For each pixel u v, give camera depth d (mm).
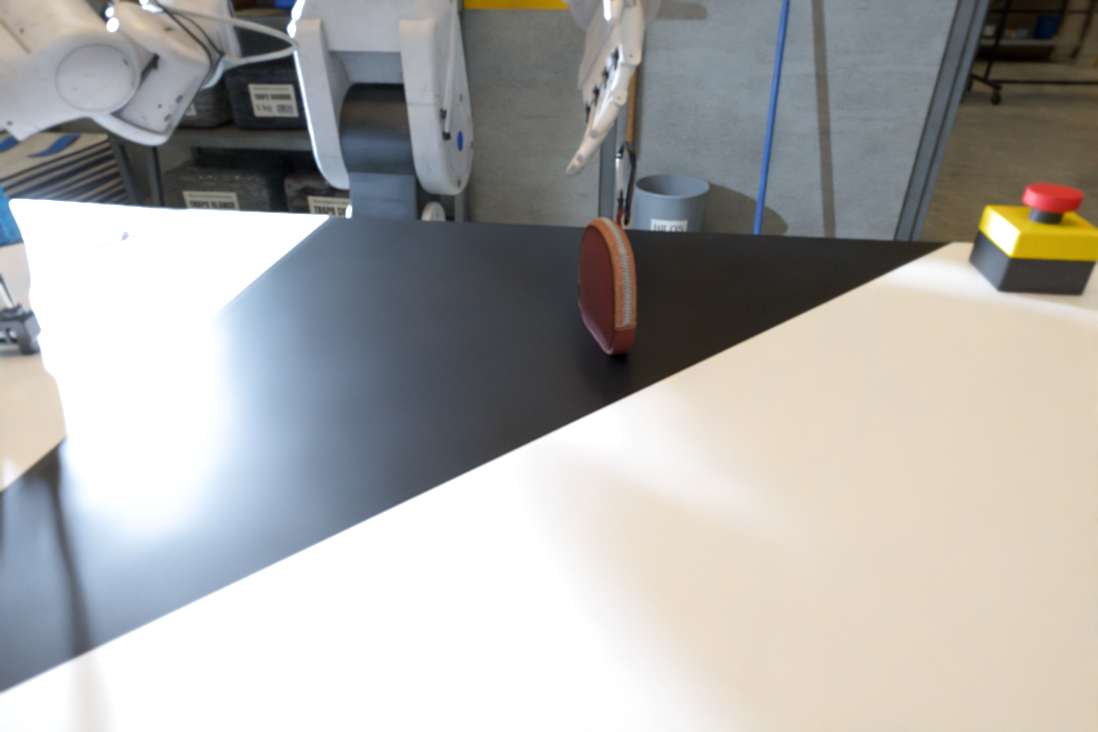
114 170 2687
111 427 429
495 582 324
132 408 447
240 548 343
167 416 439
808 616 307
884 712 268
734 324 538
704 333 527
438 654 291
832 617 306
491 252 666
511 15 2393
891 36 2265
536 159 2645
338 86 951
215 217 755
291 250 673
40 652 294
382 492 377
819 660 288
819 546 342
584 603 313
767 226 2655
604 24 551
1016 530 350
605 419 433
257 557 338
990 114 4726
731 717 267
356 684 280
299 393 460
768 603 313
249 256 661
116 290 598
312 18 892
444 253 664
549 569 330
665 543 344
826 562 333
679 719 266
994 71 6223
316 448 410
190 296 587
